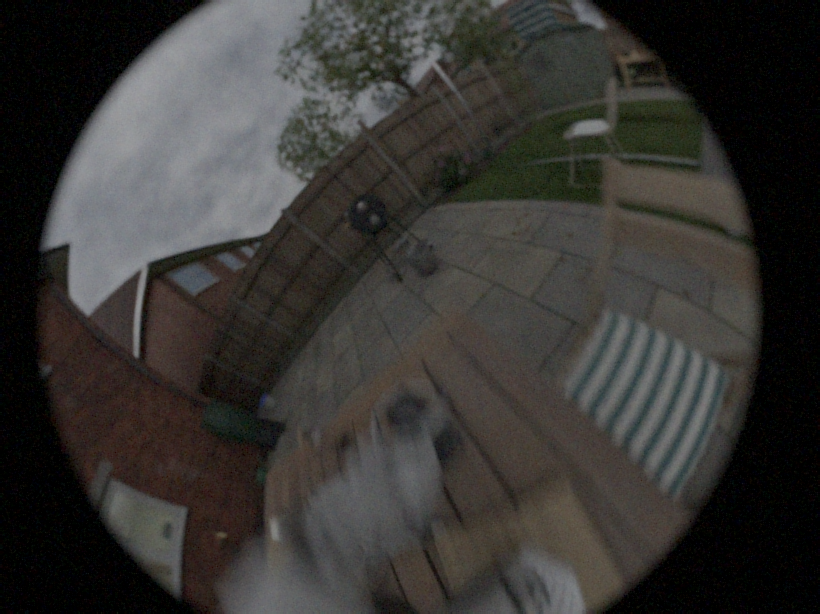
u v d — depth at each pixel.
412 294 1.768
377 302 2.194
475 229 1.654
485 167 2.365
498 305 1.035
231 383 3.119
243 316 2.720
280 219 2.312
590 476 0.070
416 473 0.089
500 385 0.187
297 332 3.292
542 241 1.012
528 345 0.777
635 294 0.445
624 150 0.599
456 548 0.086
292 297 2.958
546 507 0.073
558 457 0.101
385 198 2.756
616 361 0.216
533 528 0.066
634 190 0.115
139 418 0.705
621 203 0.585
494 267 1.221
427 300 1.554
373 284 2.621
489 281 1.188
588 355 0.272
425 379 0.267
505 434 0.150
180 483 0.684
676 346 0.114
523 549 0.055
